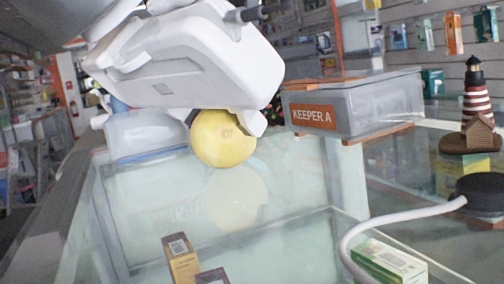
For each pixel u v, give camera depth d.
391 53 2.665
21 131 3.941
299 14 5.091
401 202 2.452
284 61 0.805
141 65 0.272
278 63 0.253
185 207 0.739
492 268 1.122
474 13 1.791
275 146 0.786
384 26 2.585
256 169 0.779
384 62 2.758
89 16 0.226
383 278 0.394
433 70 2.107
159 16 0.246
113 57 0.302
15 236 1.551
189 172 0.732
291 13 5.295
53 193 0.415
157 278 0.739
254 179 0.780
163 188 0.719
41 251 0.257
